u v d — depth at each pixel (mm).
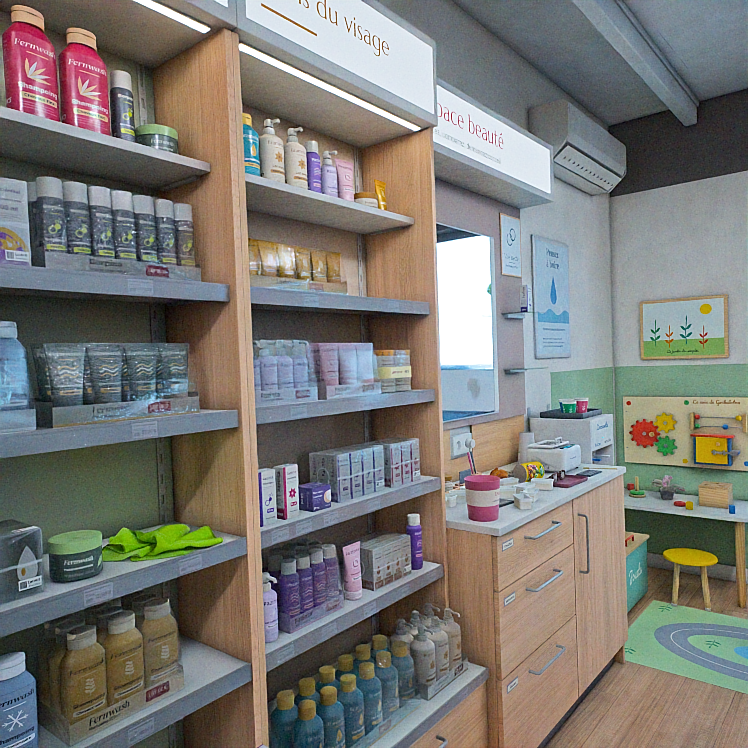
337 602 1645
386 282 2067
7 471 1247
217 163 1364
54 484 1316
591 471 2681
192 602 1503
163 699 1239
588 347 3826
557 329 3424
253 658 1371
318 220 1884
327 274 1685
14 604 1024
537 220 3268
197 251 1425
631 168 4054
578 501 2384
